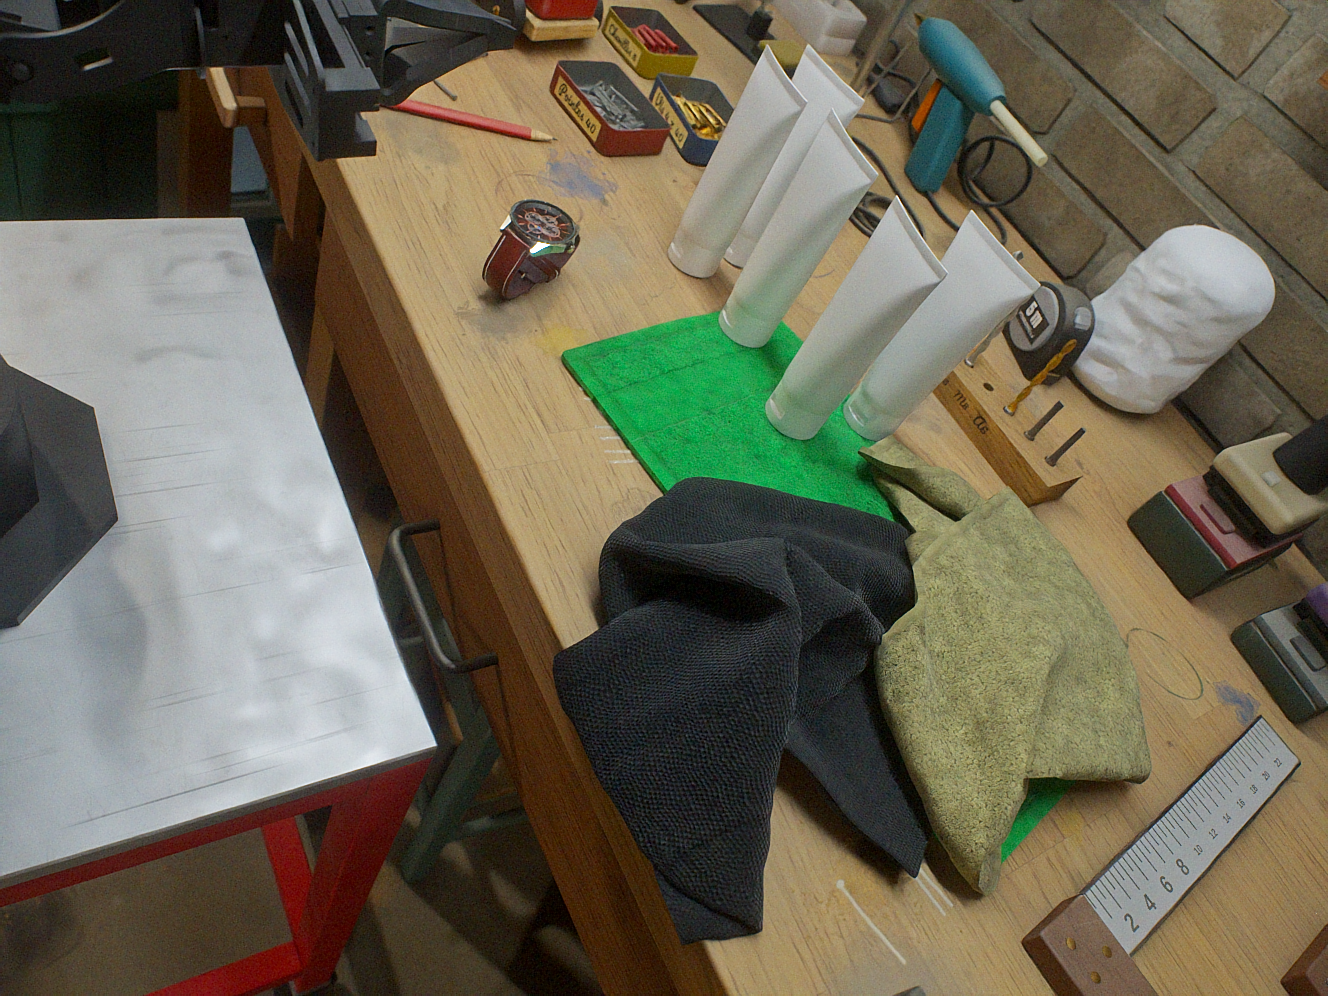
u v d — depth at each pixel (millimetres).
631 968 484
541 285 620
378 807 597
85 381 612
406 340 568
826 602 464
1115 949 451
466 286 593
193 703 515
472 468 517
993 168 967
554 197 685
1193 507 658
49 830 452
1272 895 531
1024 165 939
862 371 563
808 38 1038
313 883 789
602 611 482
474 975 1177
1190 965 481
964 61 844
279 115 756
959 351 572
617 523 521
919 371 589
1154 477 757
